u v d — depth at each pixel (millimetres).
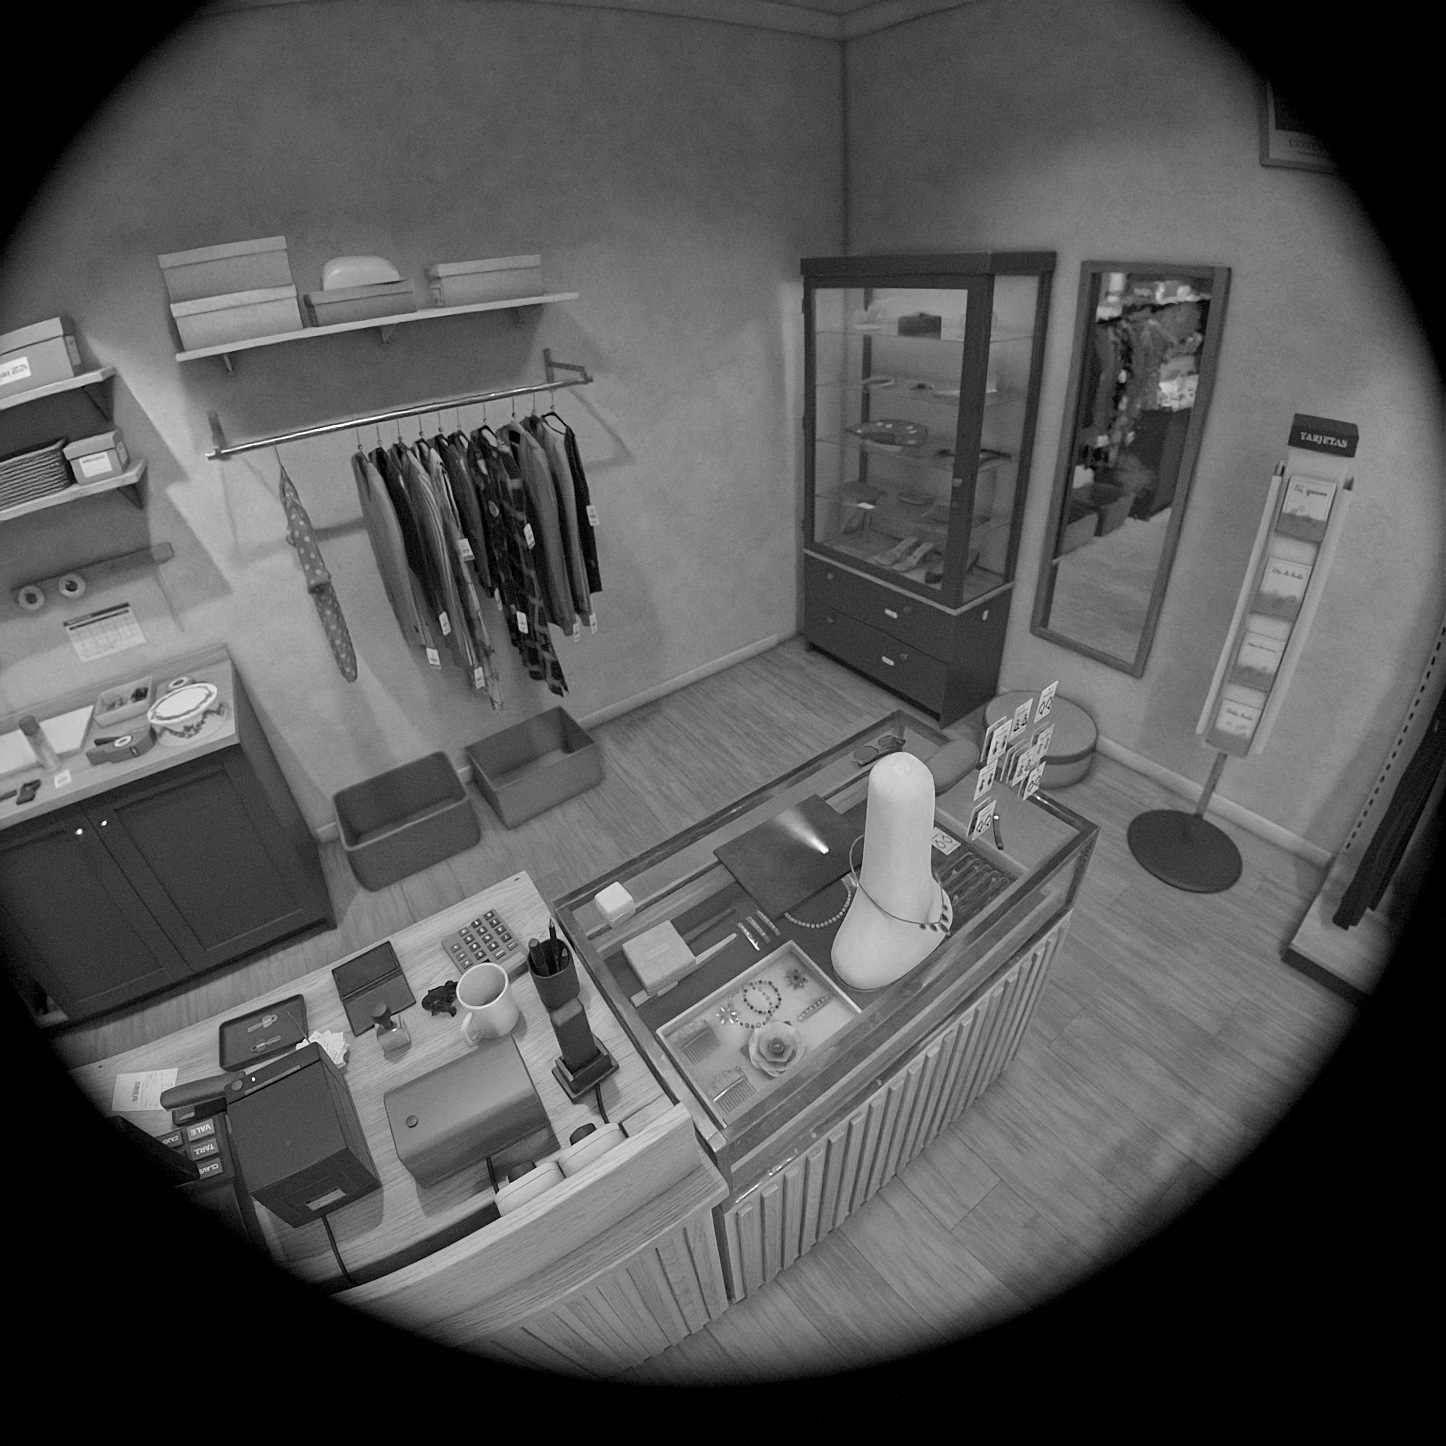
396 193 2017
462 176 2105
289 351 2012
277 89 1721
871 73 2630
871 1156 1202
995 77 2224
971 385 2325
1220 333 1942
